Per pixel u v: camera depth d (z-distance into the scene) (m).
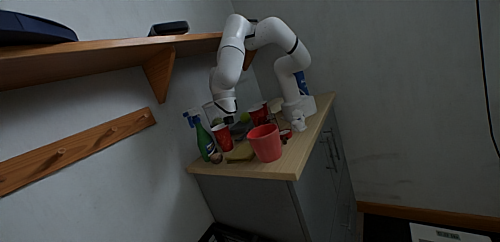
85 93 0.566
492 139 0.800
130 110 0.660
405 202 1.139
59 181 0.497
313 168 0.683
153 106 0.727
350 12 0.933
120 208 0.596
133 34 0.704
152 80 0.706
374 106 1.033
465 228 1.003
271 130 0.628
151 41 0.502
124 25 0.683
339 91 1.099
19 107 0.460
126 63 0.602
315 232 0.614
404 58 0.892
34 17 0.303
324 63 1.084
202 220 0.833
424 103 0.916
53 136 0.499
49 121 0.497
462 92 0.832
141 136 0.677
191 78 0.894
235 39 0.574
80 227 0.516
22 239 0.436
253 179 0.614
